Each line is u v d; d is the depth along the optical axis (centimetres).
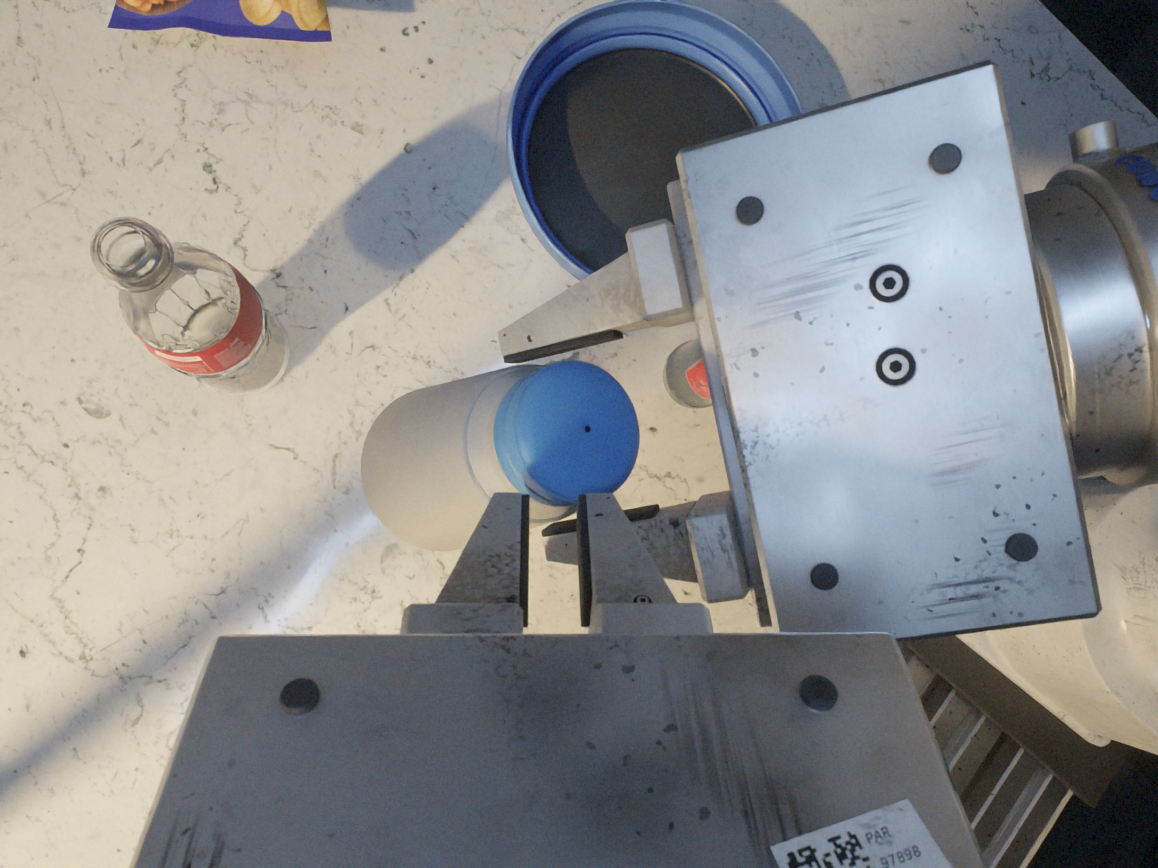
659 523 20.9
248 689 12.9
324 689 12.9
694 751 12.4
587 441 20.8
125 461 42.2
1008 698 45.2
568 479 20.5
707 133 49.2
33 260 42.1
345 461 44.2
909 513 17.7
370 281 45.2
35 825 40.0
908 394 17.5
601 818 11.5
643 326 22.3
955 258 17.0
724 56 49.0
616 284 20.6
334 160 45.4
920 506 17.6
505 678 13.2
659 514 21.9
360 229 45.4
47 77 43.0
